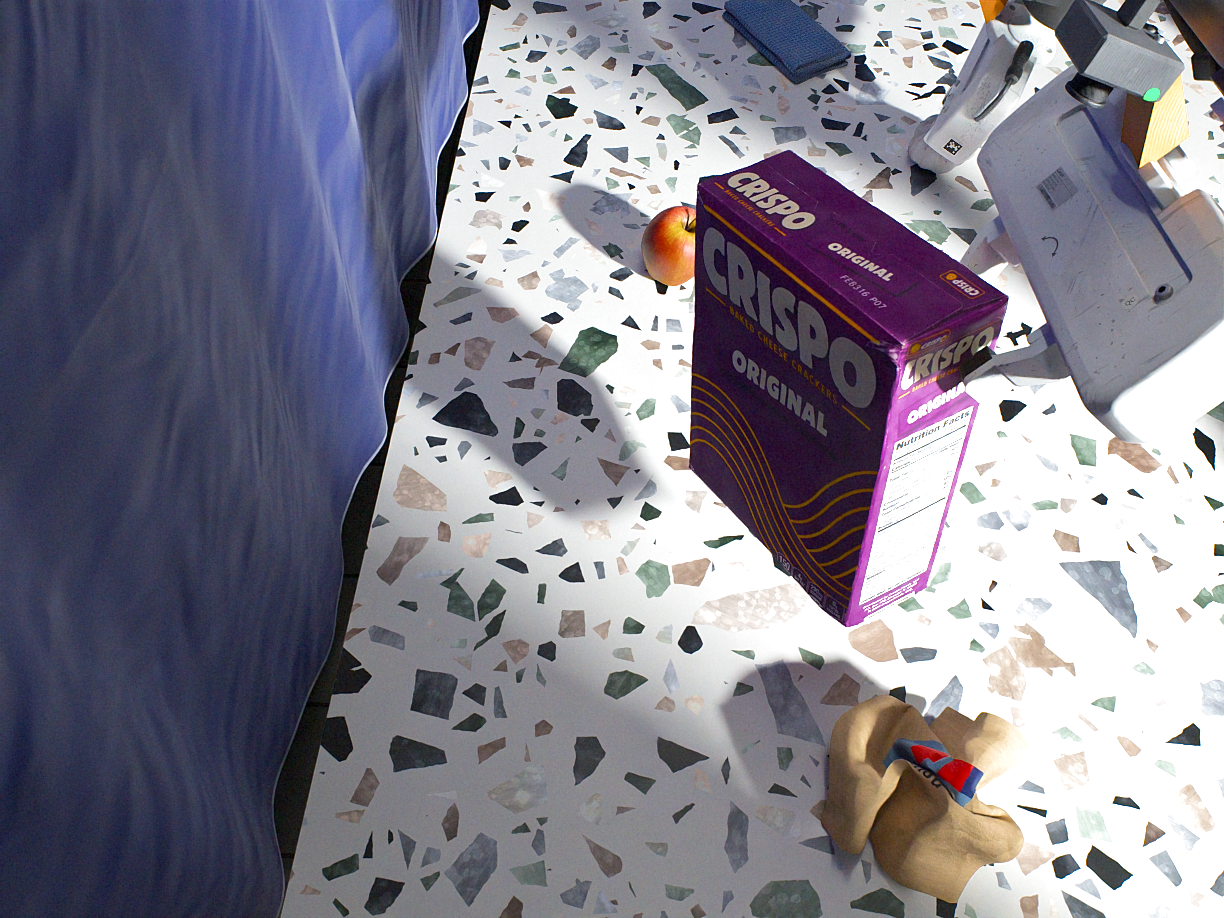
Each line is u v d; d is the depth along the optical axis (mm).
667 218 837
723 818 635
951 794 580
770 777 649
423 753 657
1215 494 765
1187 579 726
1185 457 784
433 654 694
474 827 632
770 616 710
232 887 532
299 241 594
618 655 694
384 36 728
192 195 468
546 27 1085
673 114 1007
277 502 581
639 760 655
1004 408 809
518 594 719
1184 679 685
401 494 765
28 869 365
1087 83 396
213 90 481
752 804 640
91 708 394
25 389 355
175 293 443
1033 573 729
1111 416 393
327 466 704
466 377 826
